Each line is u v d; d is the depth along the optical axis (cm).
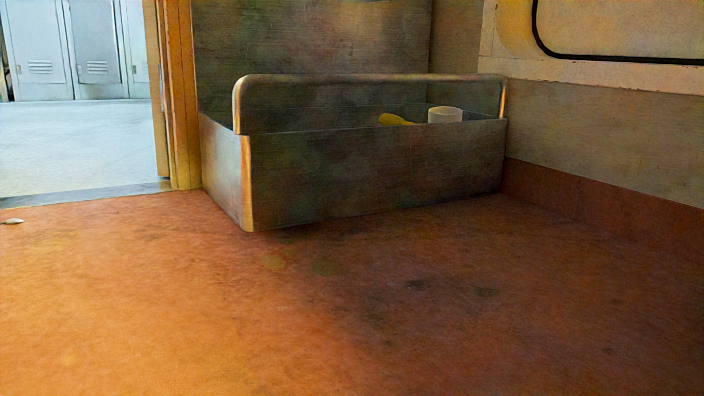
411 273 85.7
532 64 120.4
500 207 122.8
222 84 126.3
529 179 126.4
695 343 67.4
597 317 73.3
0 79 282.0
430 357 62.7
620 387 58.1
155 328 67.3
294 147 101.1
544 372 60.4
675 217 96.4
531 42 133.6
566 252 96.6
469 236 103.3
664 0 105.3
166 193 126.2
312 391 56.0
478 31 136.0
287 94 135.5
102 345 63.2
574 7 123.6
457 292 79.6
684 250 95.7
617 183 106.2
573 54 125.6
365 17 140.9
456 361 62.1
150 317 69.9
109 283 79.2
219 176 113.0
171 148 127.2
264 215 101.8
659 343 67.2
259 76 95.9
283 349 63.5
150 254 90.3
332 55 139.0
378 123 151.6
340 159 107.1
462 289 80.6
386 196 115.8
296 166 102.4
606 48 117.7
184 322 68.9
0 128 206.8
